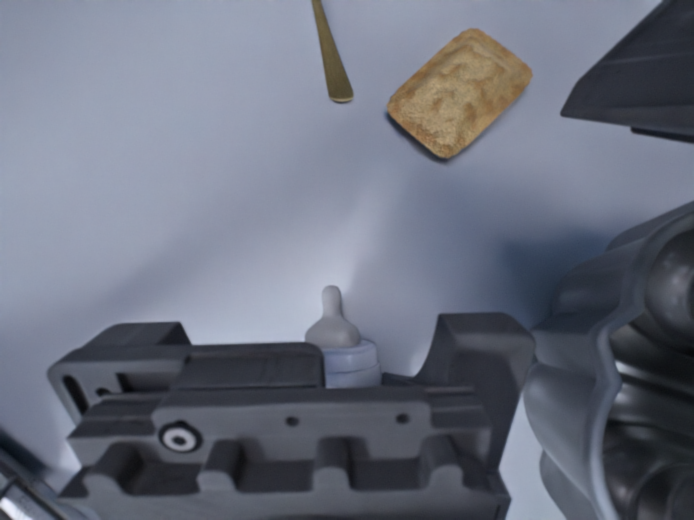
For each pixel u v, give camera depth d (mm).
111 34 268
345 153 238
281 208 232
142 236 232
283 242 227
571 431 124
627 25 249
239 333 216
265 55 257
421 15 259
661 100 71
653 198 222
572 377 137
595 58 245
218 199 235
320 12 246
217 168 240
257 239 228
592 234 219
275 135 243
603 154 229
